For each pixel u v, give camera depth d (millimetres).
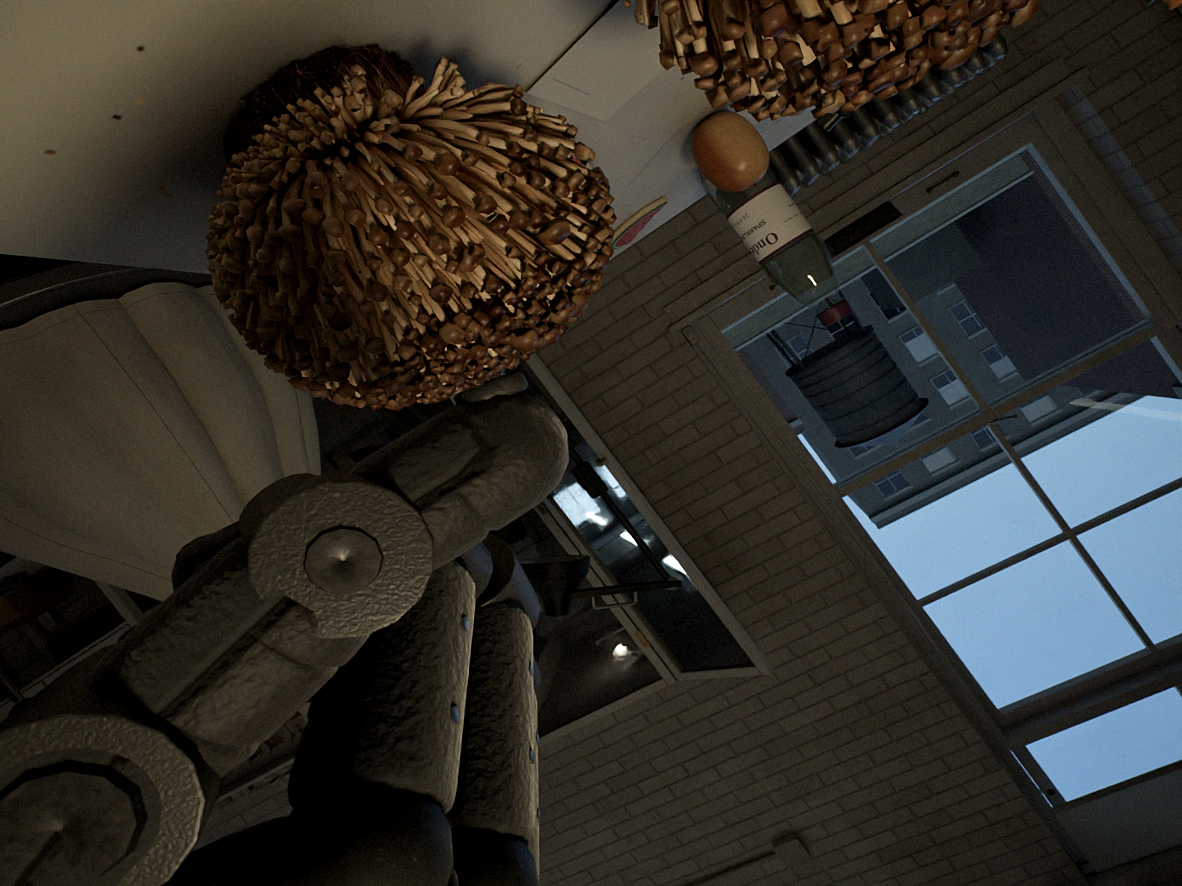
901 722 2439
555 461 78
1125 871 2417
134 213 249
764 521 2392
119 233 254
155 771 63
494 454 74
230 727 67
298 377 239
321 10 209
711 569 2457
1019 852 2452
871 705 2447
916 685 2405
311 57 226
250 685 66
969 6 155
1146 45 1951
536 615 124
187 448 1300
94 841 61
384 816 67
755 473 2366
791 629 2446
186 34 190
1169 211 2015
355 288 200
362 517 69
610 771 2678
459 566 96
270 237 191
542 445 76
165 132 220
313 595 68
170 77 200
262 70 219
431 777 73
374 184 198
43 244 236
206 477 1332
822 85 178
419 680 79
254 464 1407
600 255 246
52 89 182
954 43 173
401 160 197
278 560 67
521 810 90
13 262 1196
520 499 77
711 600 2159
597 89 372
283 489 114
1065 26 1976
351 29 224
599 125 426
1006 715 2561
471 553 102
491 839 85
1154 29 1941
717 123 522
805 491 2466
